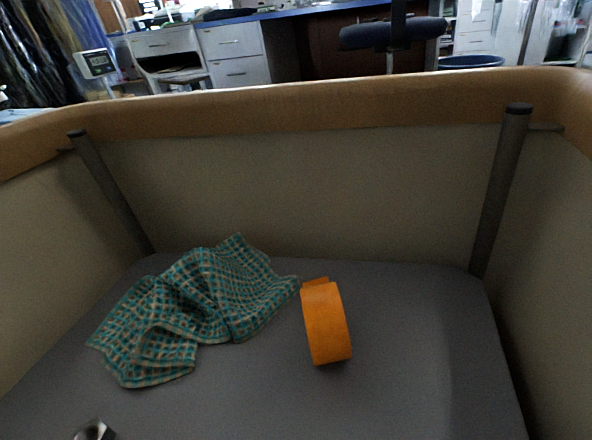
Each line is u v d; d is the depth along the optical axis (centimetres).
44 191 39.0
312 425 26.3
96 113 40.2
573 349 25.2
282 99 34.5
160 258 48.2
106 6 436.6
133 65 457.6
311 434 25.7
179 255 48.3
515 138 27.8
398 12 111.7
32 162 36.9
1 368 34.5
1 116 152.0
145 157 44.3
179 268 34.6
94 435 27.4
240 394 29.2
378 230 44.2
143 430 27.4
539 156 31.6
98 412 29.1
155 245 54.7
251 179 42.9
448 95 30.9
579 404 24.4
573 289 25.5
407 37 120.6
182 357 31.6
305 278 41.1
